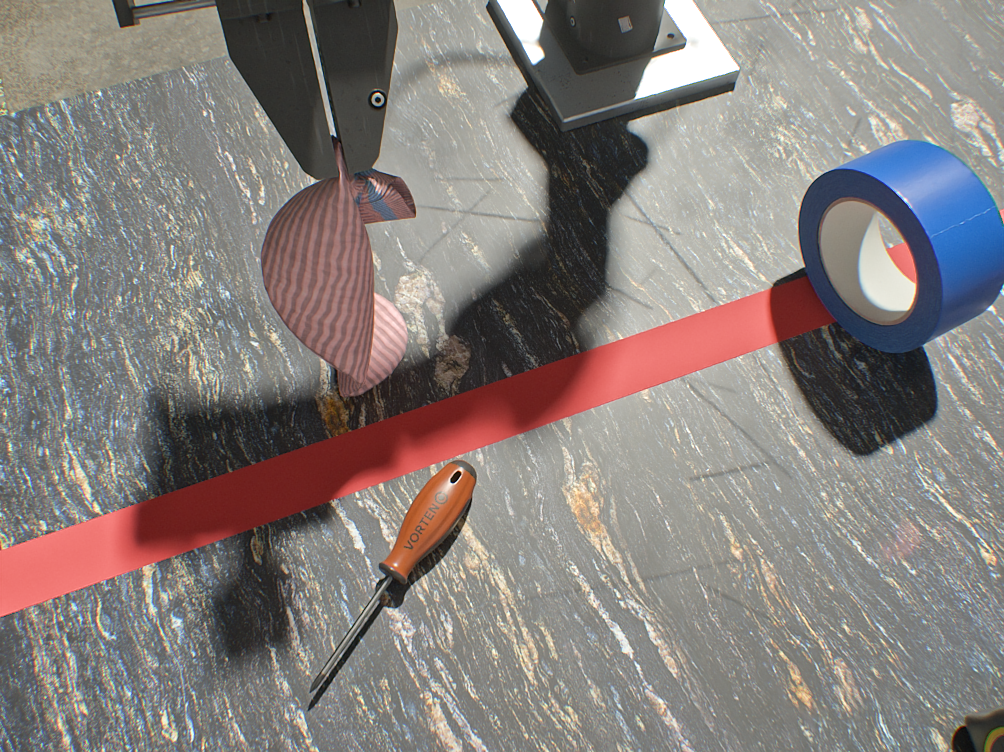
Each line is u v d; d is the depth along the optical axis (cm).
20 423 52.8
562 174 62.3
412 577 49.6
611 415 54.3
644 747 46.1
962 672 48.2
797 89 66.6
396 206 44.2
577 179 62.1
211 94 64.4
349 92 38.7
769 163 63.4
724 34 68.8
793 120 65.2
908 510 52.3
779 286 58.8
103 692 46.3
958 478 53.2
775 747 46.3
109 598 48.5
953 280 47.9
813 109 65.8
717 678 47.7
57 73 163.6
